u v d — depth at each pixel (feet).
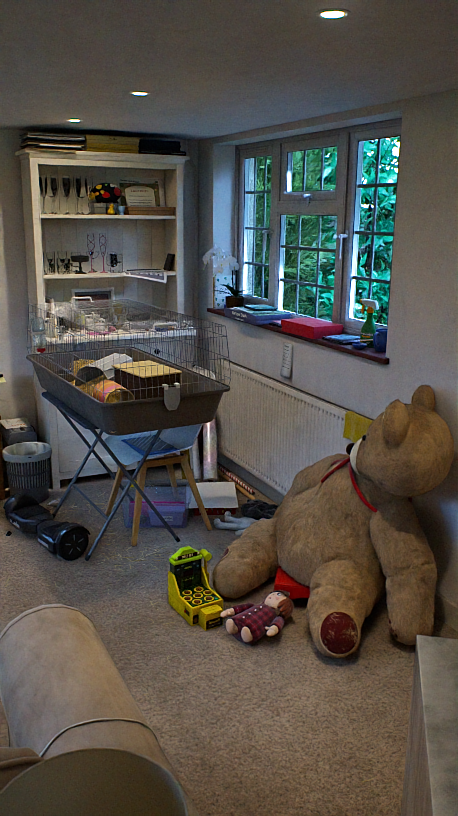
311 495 10.363
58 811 2.721
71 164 13.653
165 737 7.706
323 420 11.763
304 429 12.335
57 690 5.038
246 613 9.471
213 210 15.287
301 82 8.547
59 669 5.244
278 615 9.727
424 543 9.424
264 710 8.142
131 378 11.421
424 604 9.143
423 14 5.589
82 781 2.704
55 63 7.613
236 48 6.820
